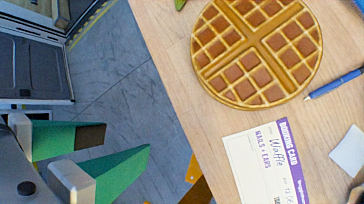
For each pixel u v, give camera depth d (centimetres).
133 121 141.7
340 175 17.3
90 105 166.8
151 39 30.3
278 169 20.9
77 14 188.9
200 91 26.2
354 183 16.3
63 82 171.6
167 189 126.8
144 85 137.9
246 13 19.9
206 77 22.3
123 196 146.2
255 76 19.5
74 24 188.7
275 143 21.3
